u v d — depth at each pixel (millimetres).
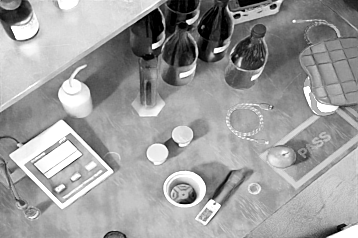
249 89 1765
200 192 1603
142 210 1645
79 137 1651
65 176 1627
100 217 1636
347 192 2596
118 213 1641
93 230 1625
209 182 1675
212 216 1646
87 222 1631
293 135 1724
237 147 1709
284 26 1832
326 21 1833
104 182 1667
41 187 1615
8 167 1652
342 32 1831
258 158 1701
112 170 1649
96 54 1786
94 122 1720
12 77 1222
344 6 1858
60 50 1243
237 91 1762
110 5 1279
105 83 1758
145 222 1636
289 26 1833
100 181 1645
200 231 1632
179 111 1738
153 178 1674
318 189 2597
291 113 1746
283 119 1739
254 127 1729
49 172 1622
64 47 1246
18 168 1652
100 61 1780
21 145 1650
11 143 1694
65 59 1238
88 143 1700
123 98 1745
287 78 1779
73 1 1243
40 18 1265
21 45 1244
